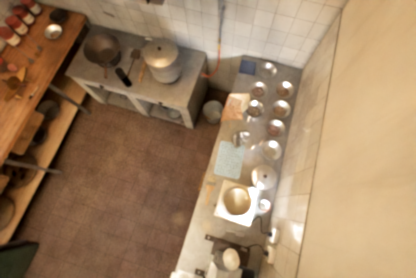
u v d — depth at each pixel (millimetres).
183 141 2747
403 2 793
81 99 2666
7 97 1925
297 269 1012
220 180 1799
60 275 2322
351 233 713
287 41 1839
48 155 2467
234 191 1604
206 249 1652
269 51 2008
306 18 1590
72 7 2240
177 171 2640
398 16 799
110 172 2634
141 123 2814
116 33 2361
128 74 2195
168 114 2796
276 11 1608
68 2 2186
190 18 1914
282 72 2091
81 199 2544
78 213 2500
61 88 2707
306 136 1414
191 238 1674
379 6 962
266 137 1906
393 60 754
